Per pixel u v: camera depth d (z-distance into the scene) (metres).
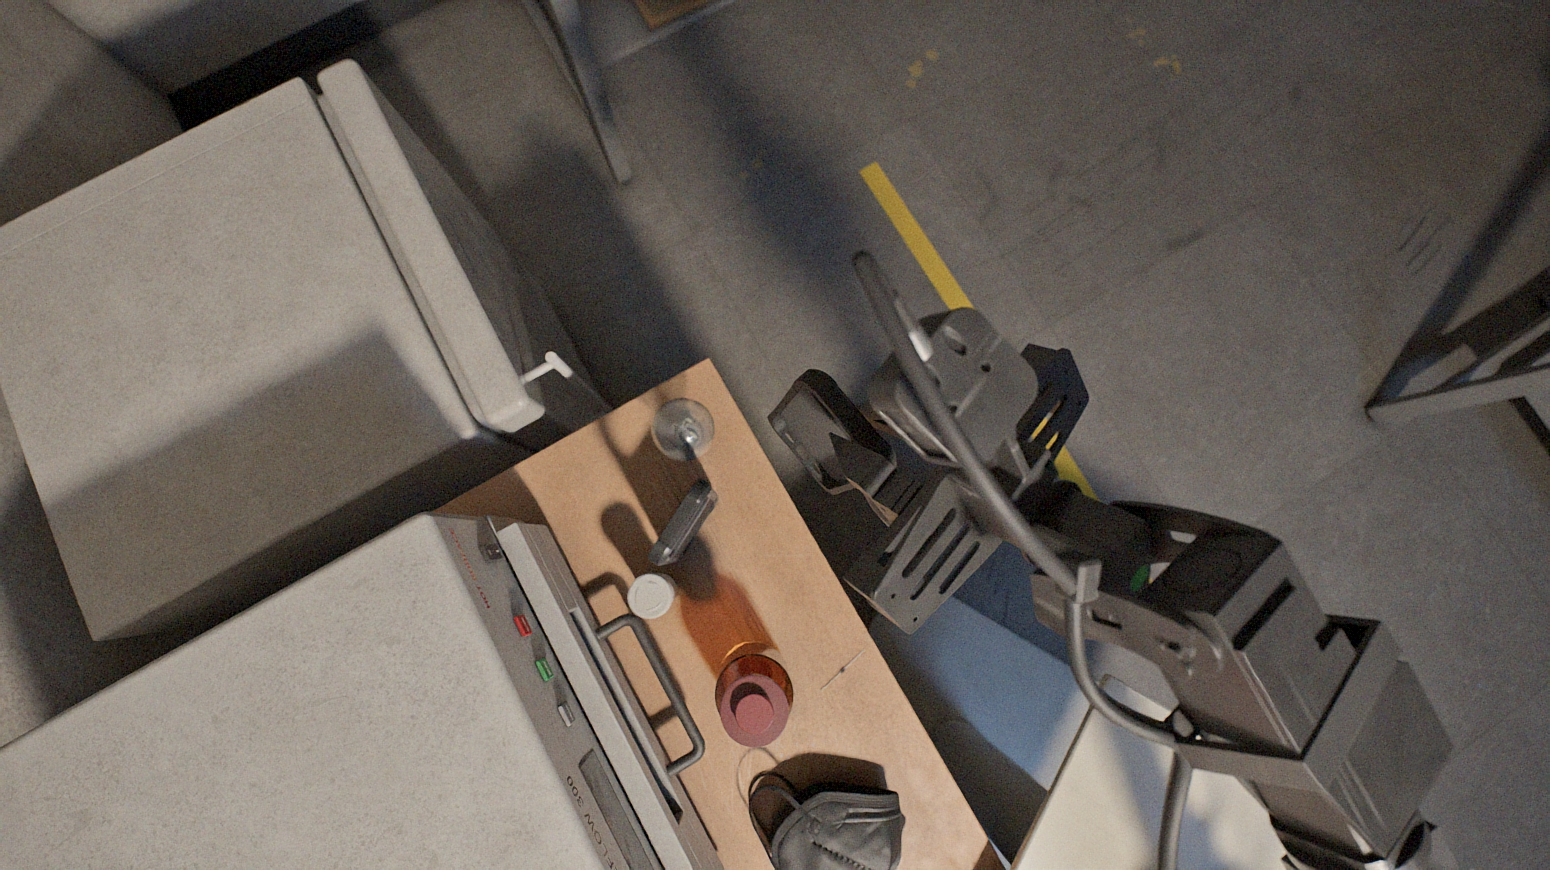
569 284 1.612
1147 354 1.581
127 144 1.329
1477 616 1.471
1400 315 1.598
